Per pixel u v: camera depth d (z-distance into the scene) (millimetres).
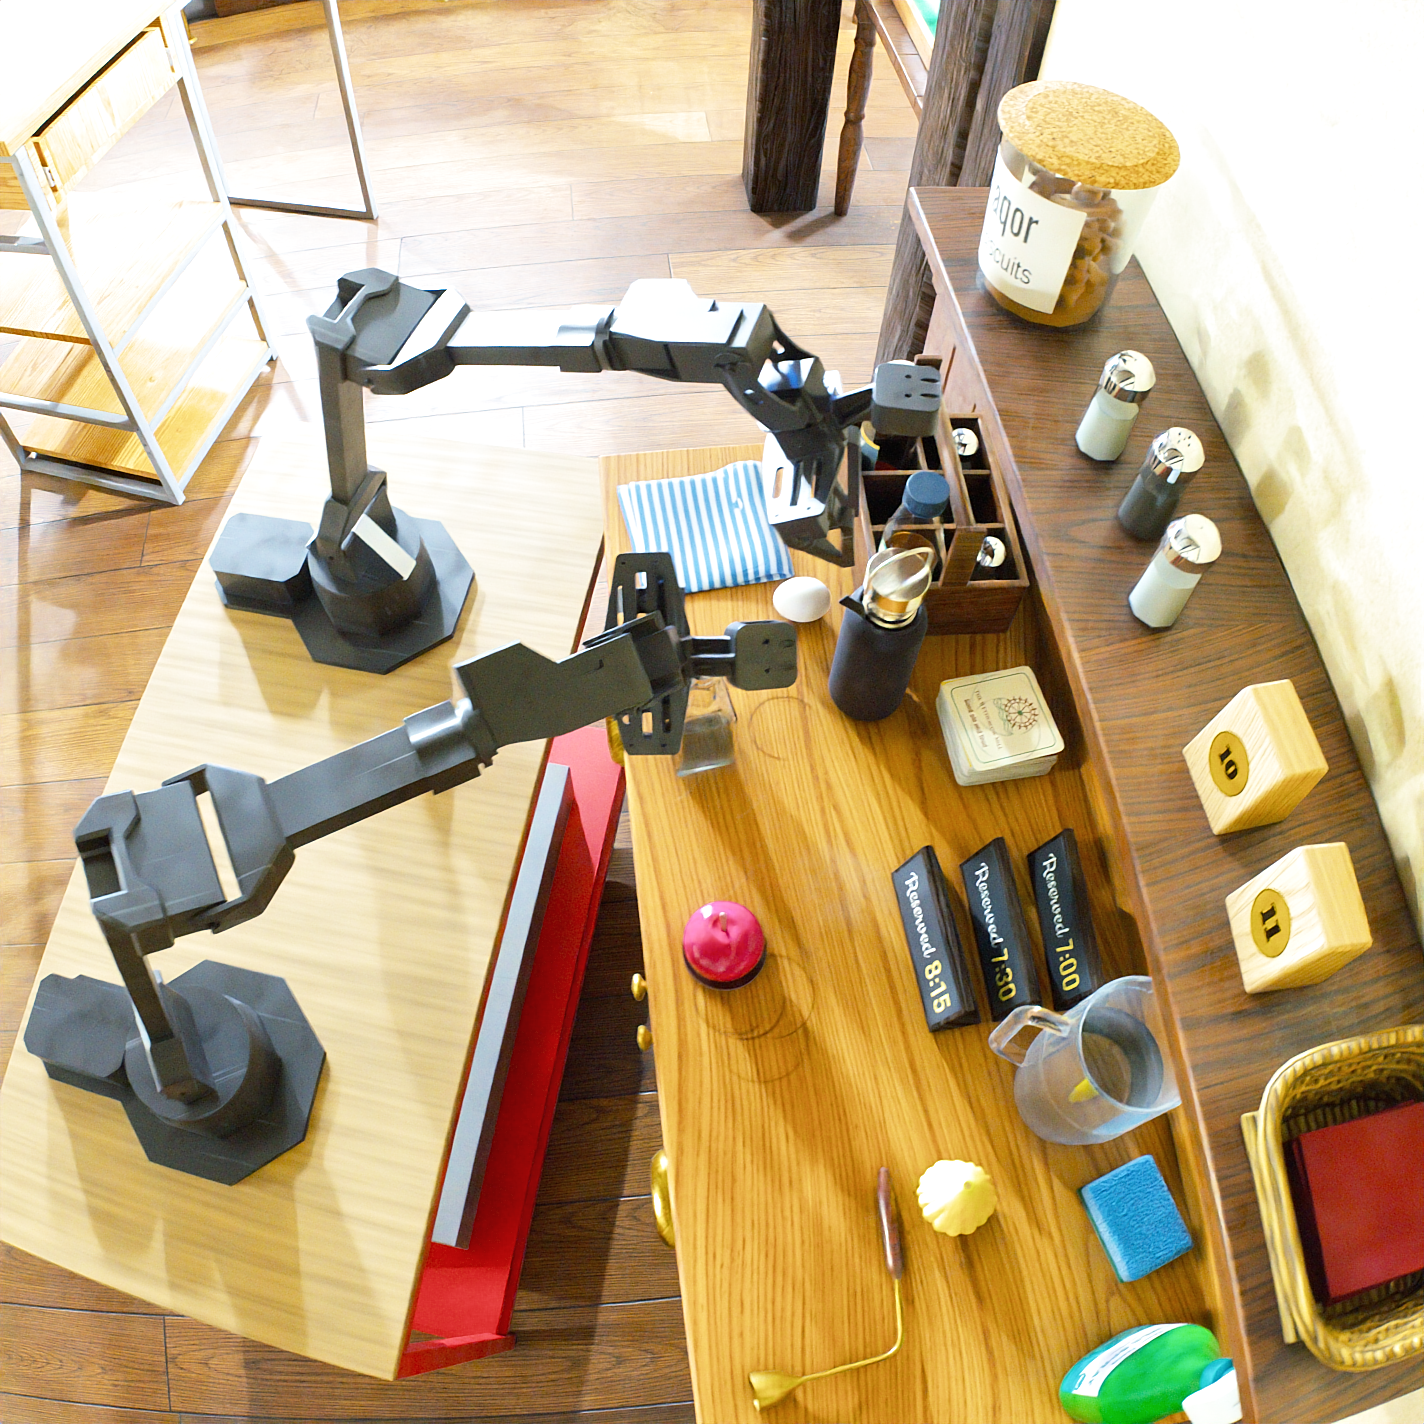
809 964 987
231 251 2249
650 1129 1770
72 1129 957
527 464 1341
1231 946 616
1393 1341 462
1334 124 599
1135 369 710
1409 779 627
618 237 2766
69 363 2203
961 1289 857
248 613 1234
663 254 2737
